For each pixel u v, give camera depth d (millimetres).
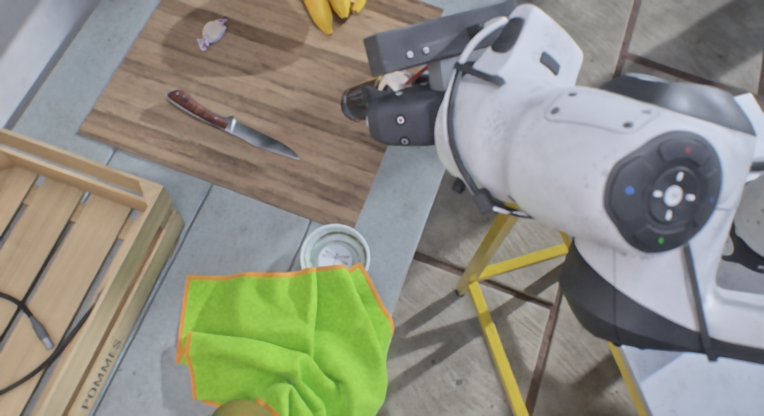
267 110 1026
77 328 862
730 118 416
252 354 842
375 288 930
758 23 2117
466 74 493
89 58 1043
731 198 428
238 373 860
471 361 1641
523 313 1697
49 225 920
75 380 759
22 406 827
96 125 996
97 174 854
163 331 888
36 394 846
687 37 2078
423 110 521
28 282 888
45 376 855
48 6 1013
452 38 505
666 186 353
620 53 2040
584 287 461
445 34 502
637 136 349
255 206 966
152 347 879
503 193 446
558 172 373
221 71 1047
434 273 1723
